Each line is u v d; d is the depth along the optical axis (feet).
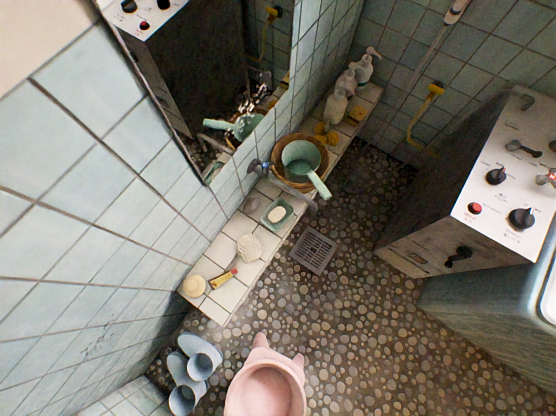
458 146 3.435
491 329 3.128
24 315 1.368
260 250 3.185
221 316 3.015
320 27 2.532
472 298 3.068
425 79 3.548
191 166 1.949
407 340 4.102
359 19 3.434
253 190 3.507
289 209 3.385
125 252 1.825
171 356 3.983
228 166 2.501
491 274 3.017
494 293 2.808
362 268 4.463
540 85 2.889
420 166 4.904
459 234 2.579
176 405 3.387
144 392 3.616
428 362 3.999
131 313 2.450
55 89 0.922
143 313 2.693
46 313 1.495
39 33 0.812
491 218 2.400
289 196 3.475
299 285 4.387
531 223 2.328
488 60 2.974
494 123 2.768
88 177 1.233
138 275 2.165
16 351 1.464
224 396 3.884
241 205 3.442
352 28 3.394
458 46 3.031
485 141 2.698
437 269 3.470
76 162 1.151
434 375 3.950
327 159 3.220
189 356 3.892
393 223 4.207
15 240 1.101
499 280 2.852
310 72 2.984
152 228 1.957
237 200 3.276
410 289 4.345
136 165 1.458
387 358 4.027
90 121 1.092
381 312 4.238
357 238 4.626
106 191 1.375
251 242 3.194
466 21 2.811
